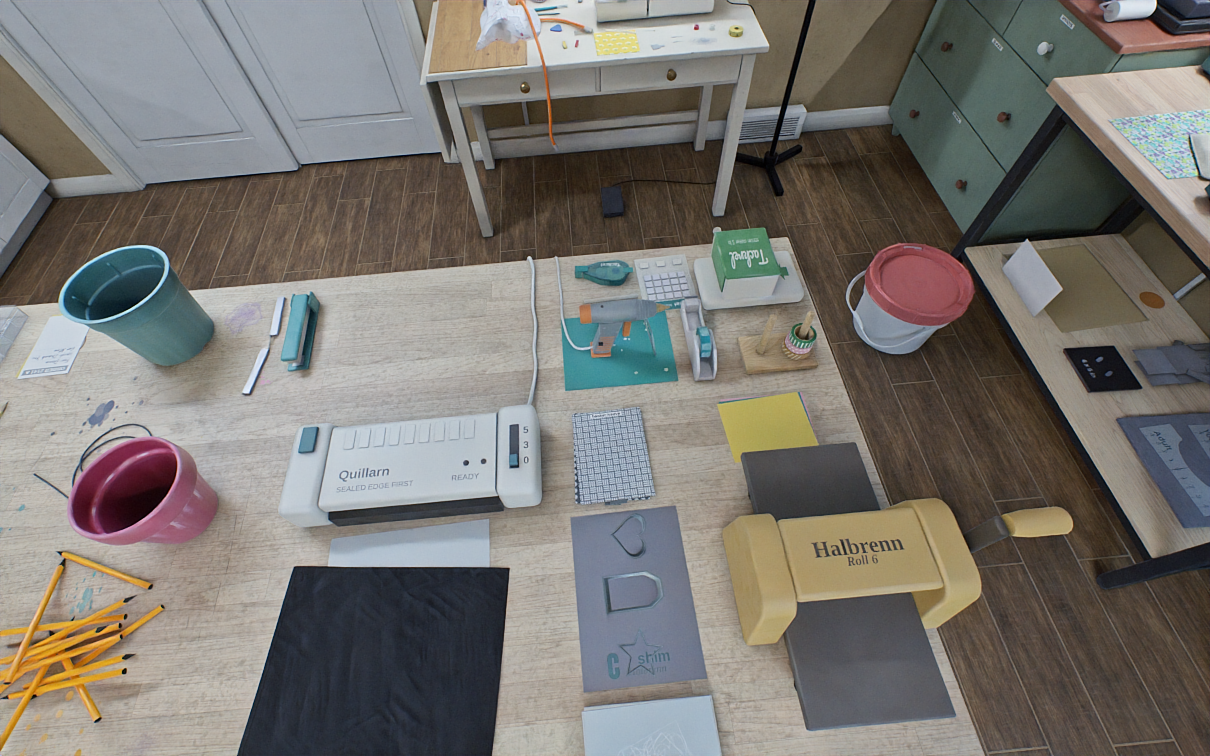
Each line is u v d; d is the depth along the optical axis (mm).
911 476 1736
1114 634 1478
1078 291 1825
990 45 1934
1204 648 1451
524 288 1048
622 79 1848
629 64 1807
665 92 2476
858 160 2557
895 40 2362
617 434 869
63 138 2431
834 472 763
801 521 649
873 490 748
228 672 717
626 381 926
